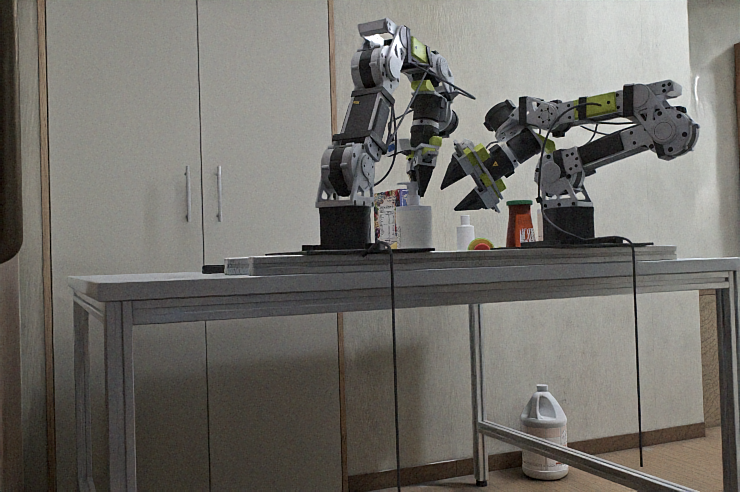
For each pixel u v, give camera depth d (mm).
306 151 2367
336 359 2385
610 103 1388
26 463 2032
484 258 1289
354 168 1251
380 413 2442
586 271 1361
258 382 2284
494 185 1540
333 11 2416
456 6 2601
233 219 2269
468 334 2580
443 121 1609
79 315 1930
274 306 1128
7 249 544
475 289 1271
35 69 2071
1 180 545
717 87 4430
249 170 2293
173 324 2191
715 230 4389
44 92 2073
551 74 2749
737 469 1523
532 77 2716
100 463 2101
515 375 2649
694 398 2971
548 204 1468
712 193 4389
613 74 2862
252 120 2302
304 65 2373
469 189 2599
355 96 1371
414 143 1559
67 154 2093
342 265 1172
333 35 2414
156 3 2200
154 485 2156
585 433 2759
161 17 2204
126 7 2167
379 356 2447
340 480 2377
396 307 1206
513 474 2548
